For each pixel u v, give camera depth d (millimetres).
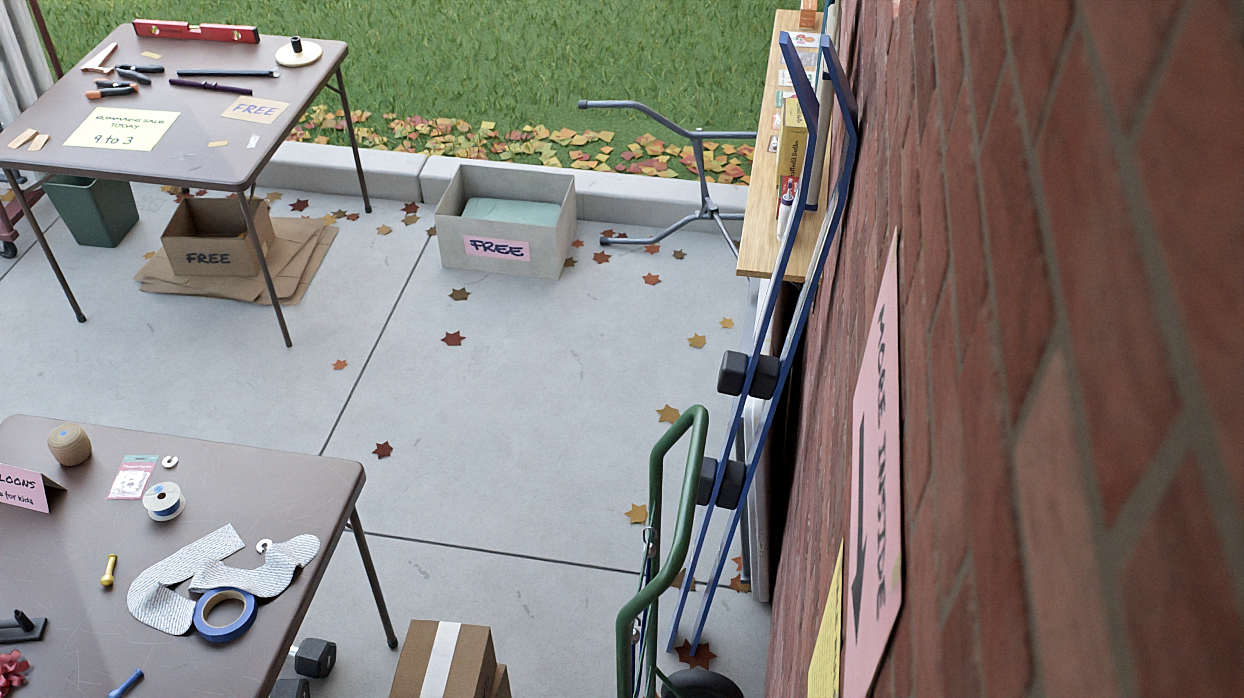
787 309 3095
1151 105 334
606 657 2686
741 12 5257
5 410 3325
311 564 2058
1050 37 468
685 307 3653
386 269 3815
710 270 3797
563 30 5101
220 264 3699
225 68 3469
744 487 2185
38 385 3403
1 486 2155
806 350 2541
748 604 2795
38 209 4097
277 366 3458
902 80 1065
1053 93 460
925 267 759
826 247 1710
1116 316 339
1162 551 281
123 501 2174
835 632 1055
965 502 537
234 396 3361
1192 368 278
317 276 3790
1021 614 406
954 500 563
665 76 4788
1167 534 279
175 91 3364
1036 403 419
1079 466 362
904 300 872
